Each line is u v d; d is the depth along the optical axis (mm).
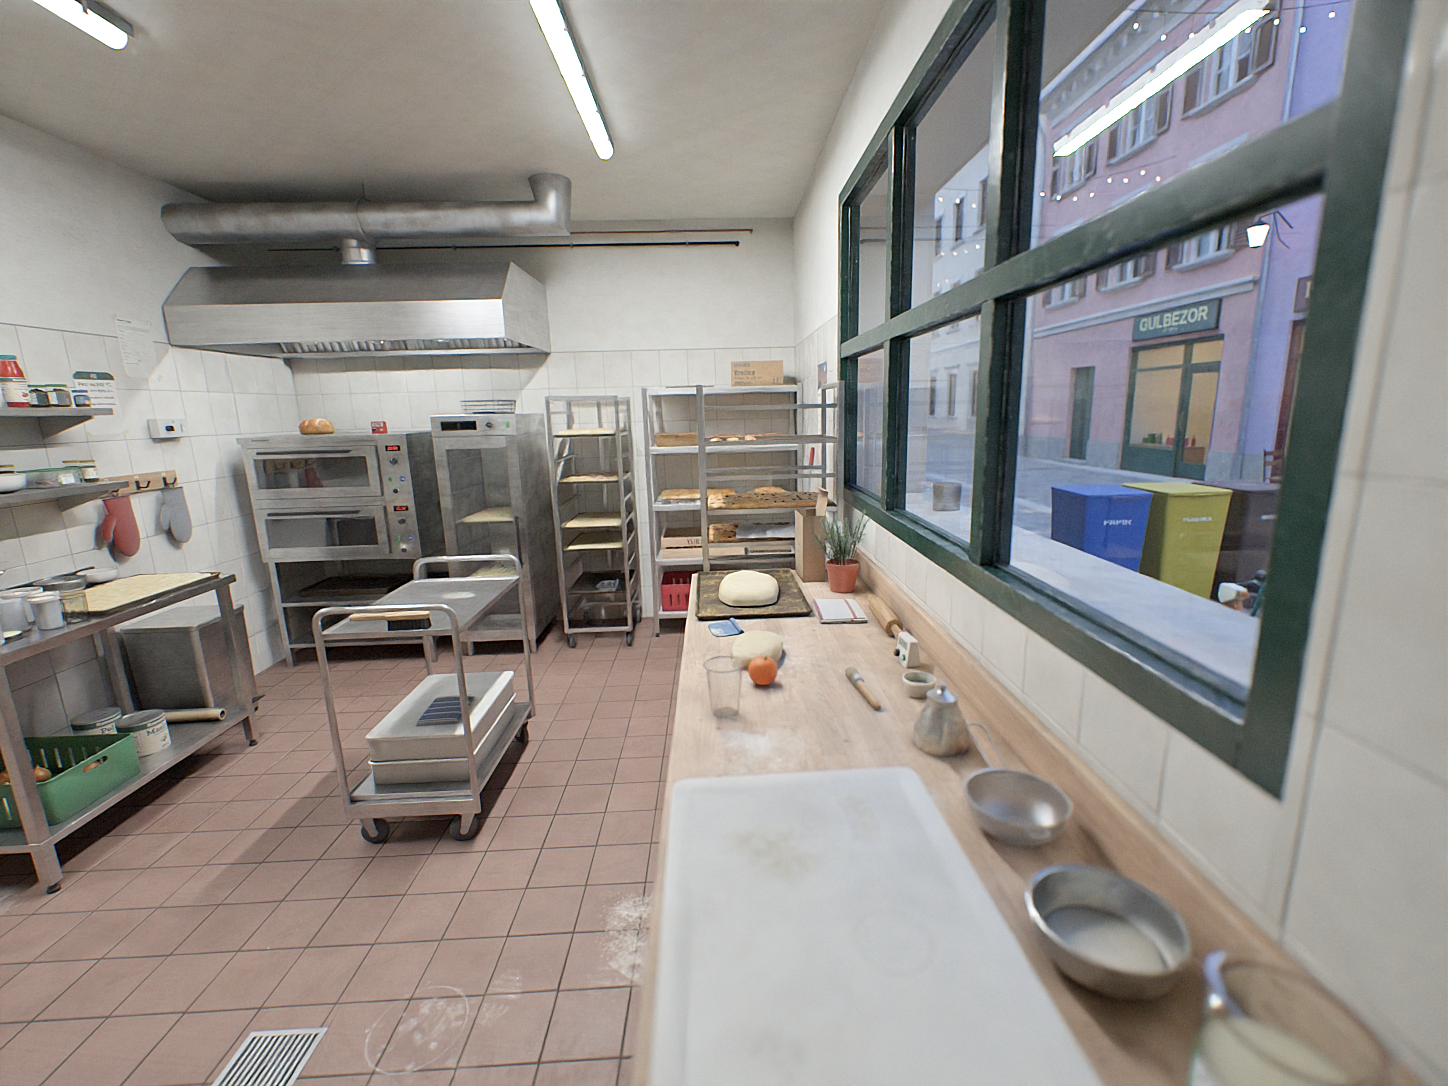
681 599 4583
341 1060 1627
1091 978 742
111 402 3181
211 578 2983
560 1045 1651
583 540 4522
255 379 4195
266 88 2568
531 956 1924
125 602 2560
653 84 2615
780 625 2087
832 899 786
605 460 4793
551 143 3161
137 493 3311
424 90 2616
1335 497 635
